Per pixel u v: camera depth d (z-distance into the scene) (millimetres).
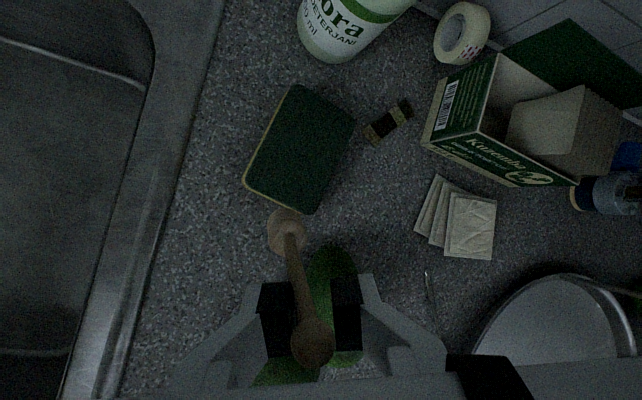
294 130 258
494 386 55
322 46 273
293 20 291
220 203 270
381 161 321
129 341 245
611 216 441
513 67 285
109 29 295
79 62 379
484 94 272
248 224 277
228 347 83
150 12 250
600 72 259
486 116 364
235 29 274
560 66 267
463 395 55
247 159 277
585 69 261
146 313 251
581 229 420
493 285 370
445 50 328
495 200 350
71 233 377
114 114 392
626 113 444
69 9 276
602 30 311
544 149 284
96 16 278
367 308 90
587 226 424
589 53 244
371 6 209
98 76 386
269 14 283
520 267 384
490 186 368
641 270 463
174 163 254
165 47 254
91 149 384
